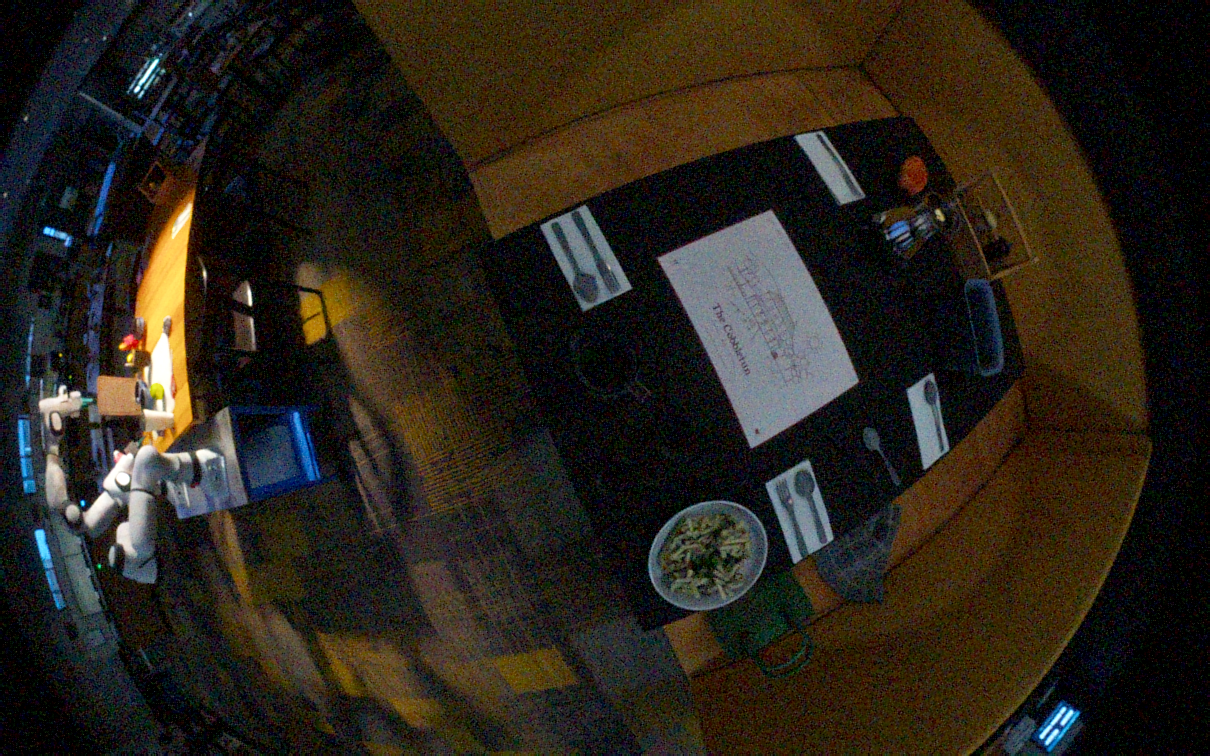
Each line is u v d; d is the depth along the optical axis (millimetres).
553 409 649
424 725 1337
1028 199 482
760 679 698
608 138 996
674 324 639
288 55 1923
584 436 641
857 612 728
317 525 1473
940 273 580
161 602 1716
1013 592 334
